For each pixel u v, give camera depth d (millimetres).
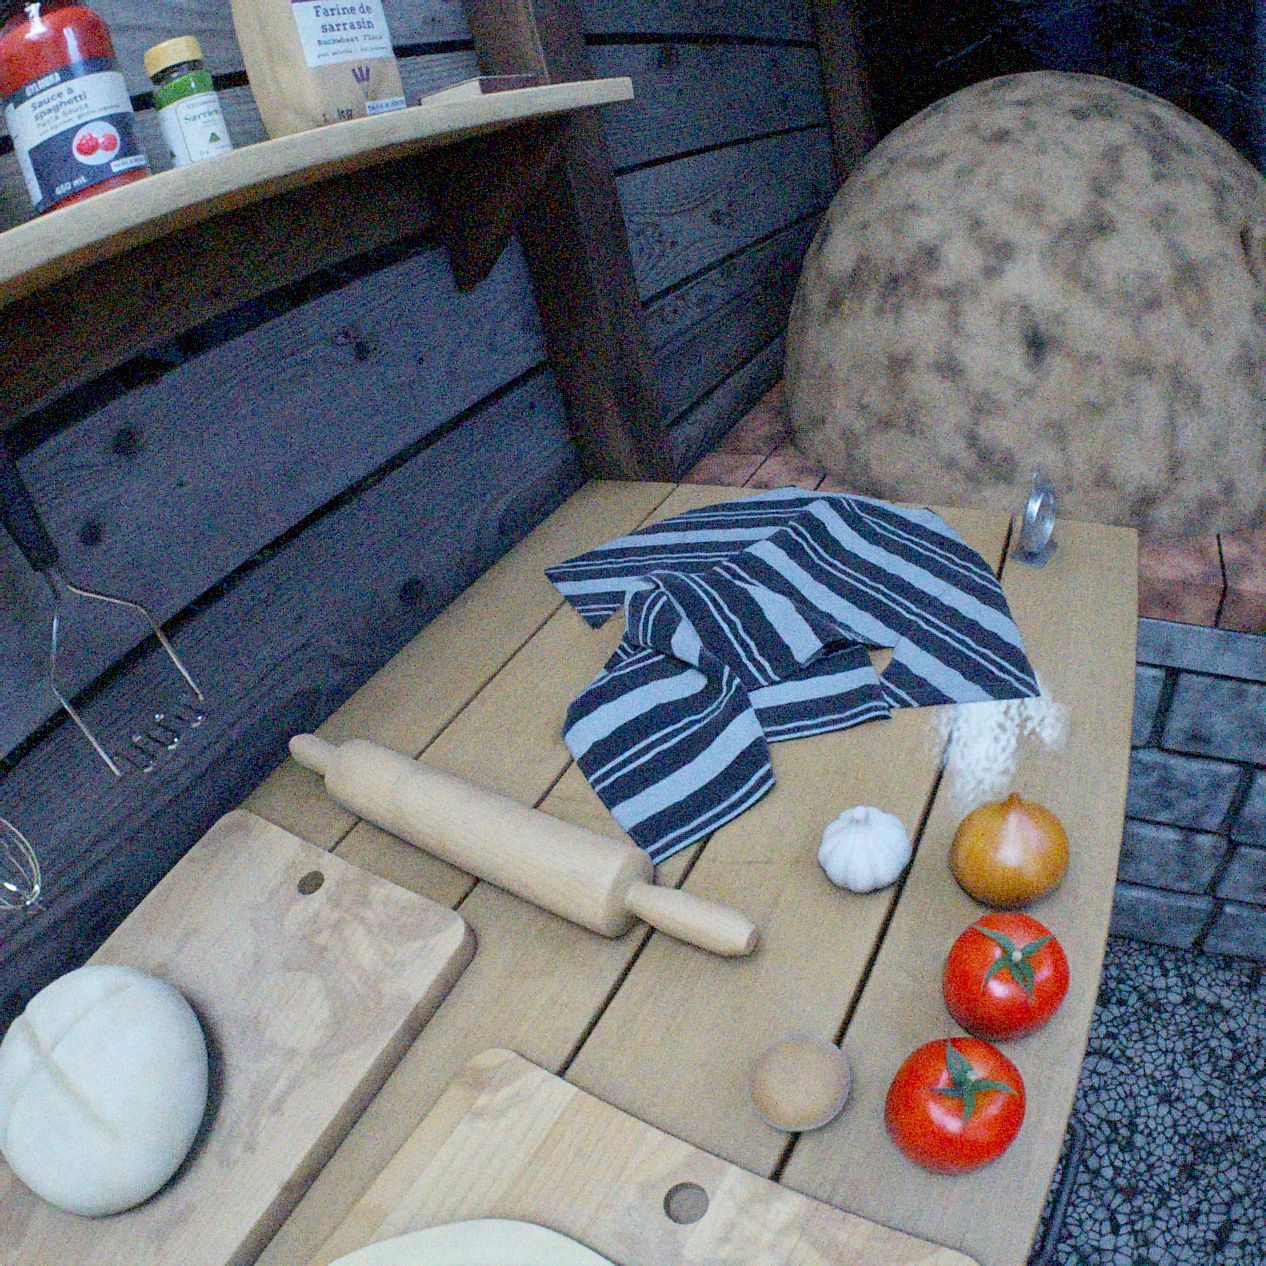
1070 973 368
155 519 530
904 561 711
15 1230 283
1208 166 747
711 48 1112
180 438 537
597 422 937
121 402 488
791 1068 326
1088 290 775
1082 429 823
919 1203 292
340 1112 359
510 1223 298
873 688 579
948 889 433
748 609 645
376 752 553
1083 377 801
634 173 994
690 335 1192
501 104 503
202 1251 287
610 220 822
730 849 493
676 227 1108
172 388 522
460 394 797
